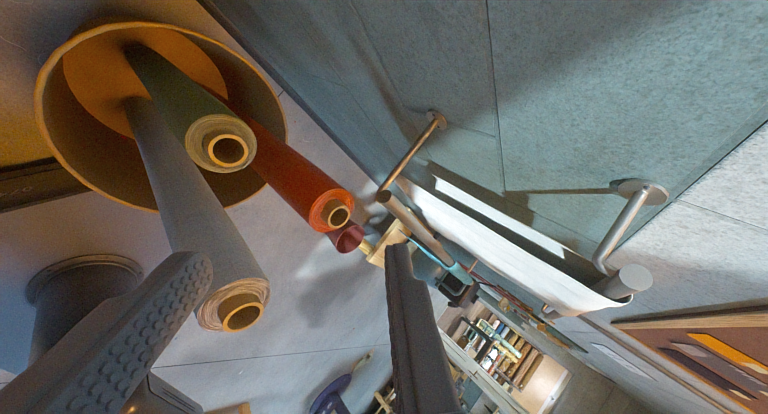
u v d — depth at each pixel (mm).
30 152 688
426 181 851
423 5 263
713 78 164
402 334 77
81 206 595
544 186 403
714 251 287
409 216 453
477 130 393
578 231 455
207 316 260
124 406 370
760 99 158
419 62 346
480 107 342
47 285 592
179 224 332
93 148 571
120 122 769
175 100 326
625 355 1145
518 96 283
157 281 91
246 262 297
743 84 157
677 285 394
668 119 202
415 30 300
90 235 629
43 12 607
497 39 241
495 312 4324
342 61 499
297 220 1414
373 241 2033
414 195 514
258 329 1600
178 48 781
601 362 2056
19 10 585
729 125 180
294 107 1116
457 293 1374
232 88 854
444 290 1507
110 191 492
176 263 99
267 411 2120
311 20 442
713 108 177
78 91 689
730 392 620
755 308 313
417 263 1562
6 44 594
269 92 604
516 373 9047
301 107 1123
